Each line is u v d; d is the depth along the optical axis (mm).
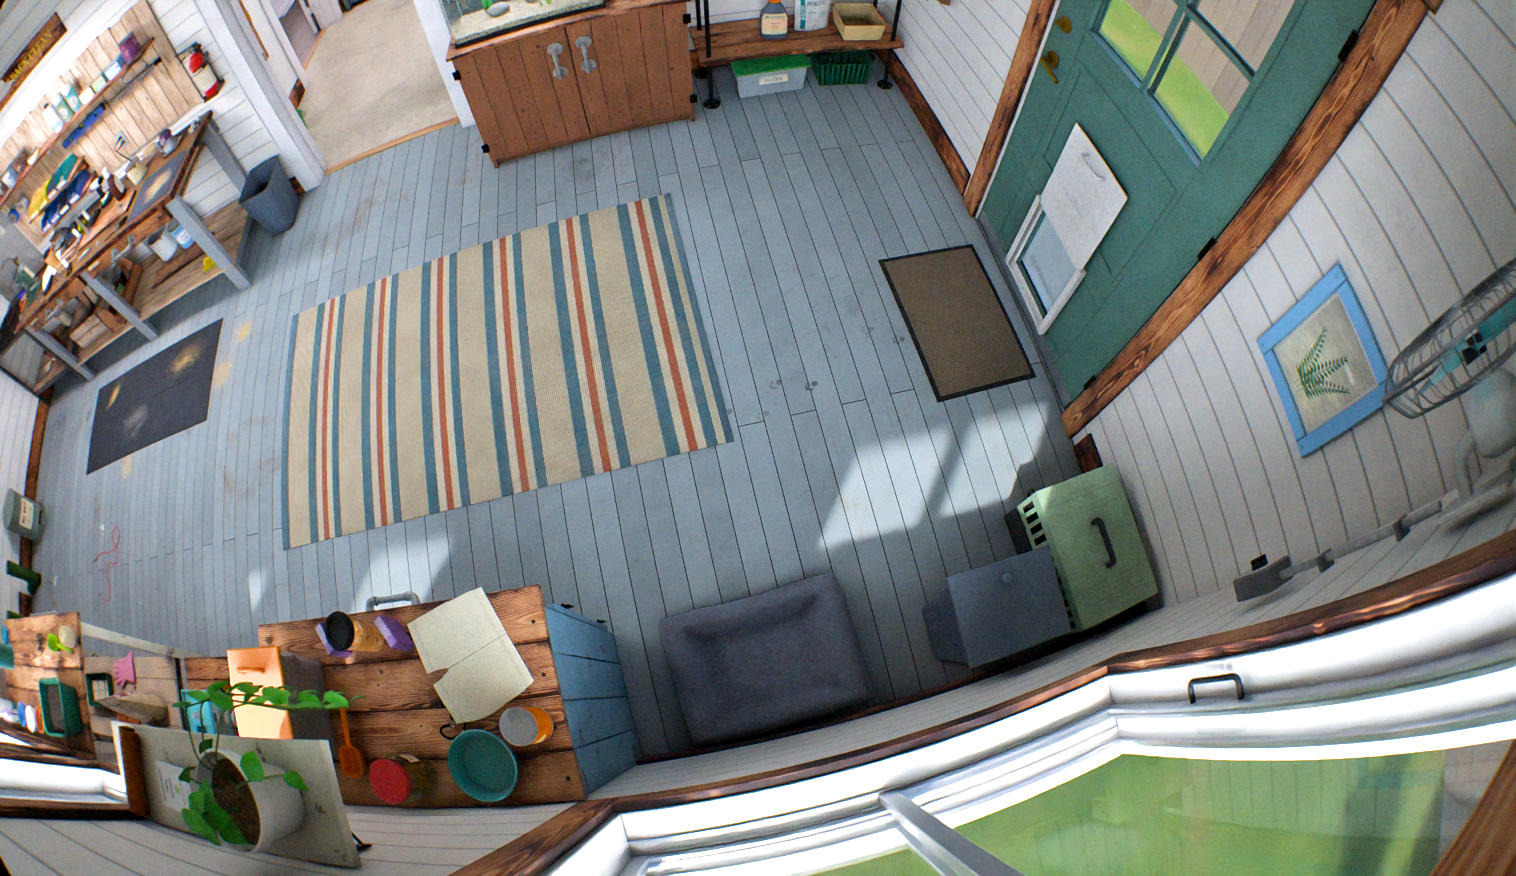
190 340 2409
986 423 2275
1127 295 1732
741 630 1954
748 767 1270
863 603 2050
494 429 2243
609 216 2583
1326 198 849
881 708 1799
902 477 2201
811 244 2538
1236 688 612
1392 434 795
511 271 2488
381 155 2799
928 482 2196
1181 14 1053
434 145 2799
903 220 2593
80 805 326
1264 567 884
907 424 2270
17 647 936
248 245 2627
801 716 1804
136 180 1738
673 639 1874
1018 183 2183
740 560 2098
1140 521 1885
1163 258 1511
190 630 1883
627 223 2568
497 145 2560
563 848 651
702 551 2107
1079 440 2208
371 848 639
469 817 965
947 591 1678
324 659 1183
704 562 2094
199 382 2317
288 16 3744
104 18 971
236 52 1716
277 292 2496
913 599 2054
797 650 1940
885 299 2450
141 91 1488
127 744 472
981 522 2146
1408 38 423
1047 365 2337
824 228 2568
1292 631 539
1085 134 1657
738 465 2212
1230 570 1430
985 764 920
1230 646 666
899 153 2740
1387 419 807
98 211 1715
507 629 1237
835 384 2320
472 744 1135
